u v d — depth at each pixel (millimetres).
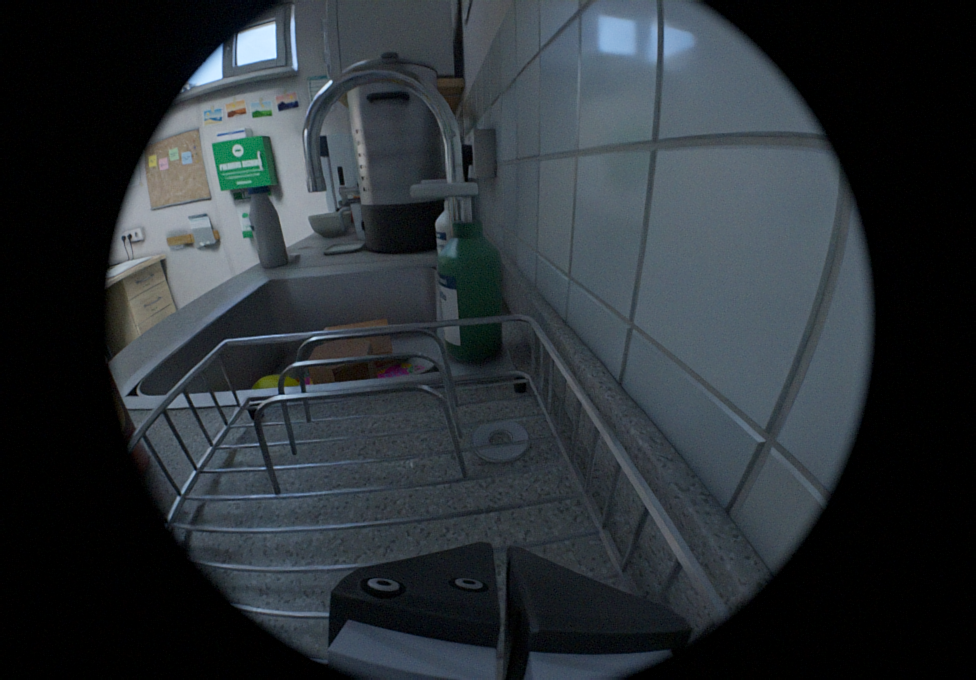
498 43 456
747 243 111
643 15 143
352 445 250
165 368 368
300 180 2047
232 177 1870
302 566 163
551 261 335
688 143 135
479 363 350
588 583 66
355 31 825
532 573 70
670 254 156
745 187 109
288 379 508
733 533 117
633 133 172
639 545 170
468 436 257
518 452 238
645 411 188
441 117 418
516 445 244
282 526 185
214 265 2160
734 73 102
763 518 107
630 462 140
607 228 214
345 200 867
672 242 153
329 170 1529
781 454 103
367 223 842
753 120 99
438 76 921
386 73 385
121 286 1671
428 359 209
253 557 164
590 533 169
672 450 160
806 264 89
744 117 103
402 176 773
